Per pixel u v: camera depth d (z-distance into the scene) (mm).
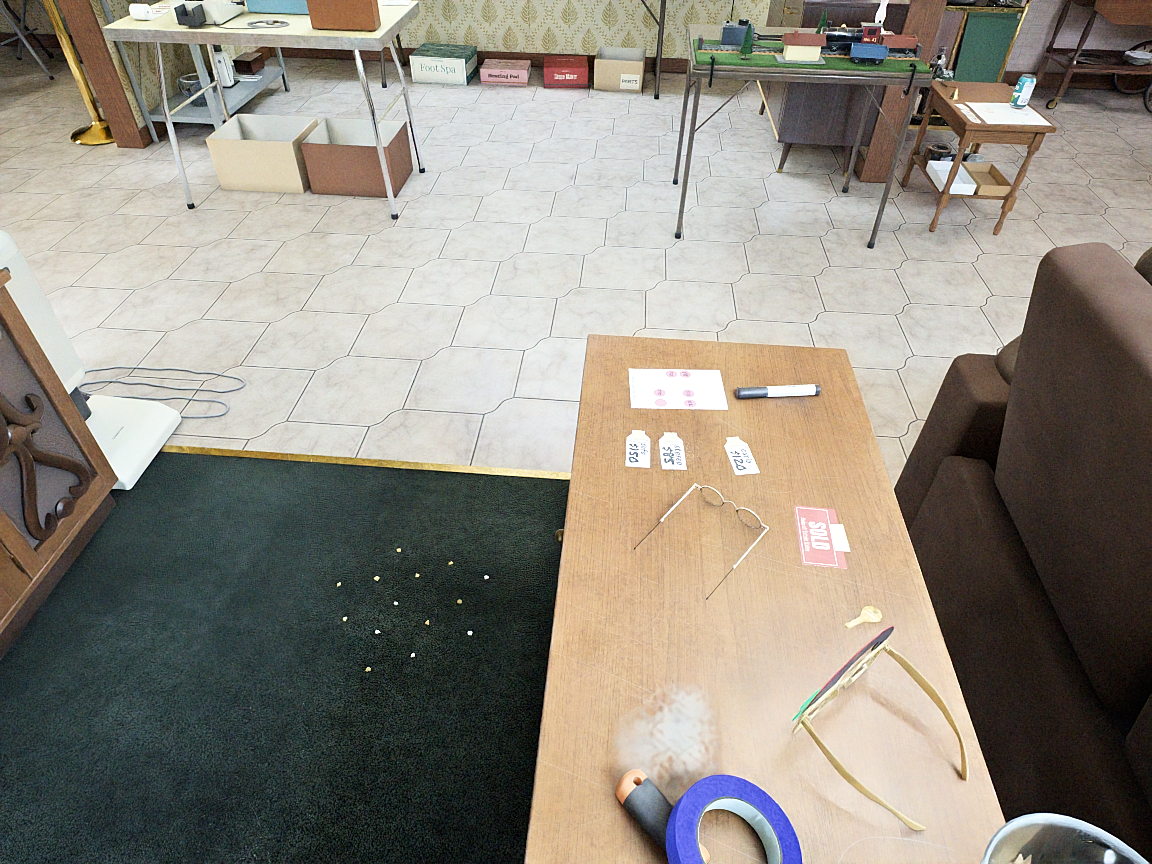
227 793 1401
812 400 1155
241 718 1512
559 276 2870
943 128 3635
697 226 3208
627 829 679
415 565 1811
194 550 1836
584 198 3406
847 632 840
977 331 2622
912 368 2450
